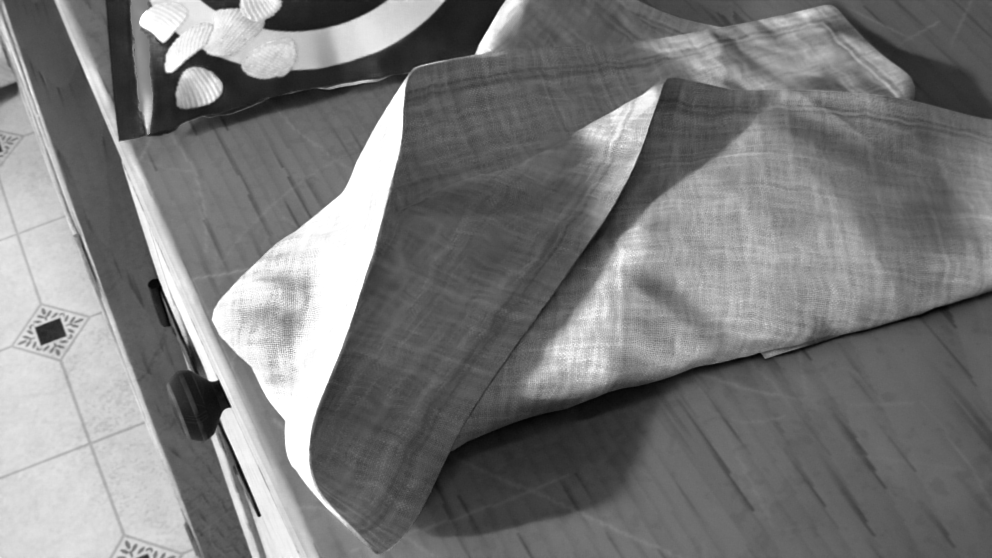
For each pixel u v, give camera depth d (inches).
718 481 15.81
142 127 19.71
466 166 18.62
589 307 16.65
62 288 65.33
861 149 18.46
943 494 15.46
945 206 17.72
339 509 15.43
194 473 45.31
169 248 18.82
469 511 15.78
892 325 17.04
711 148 18.55
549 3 19.75
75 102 34.59
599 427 16.39
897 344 16.85
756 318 16.38
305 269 17.14
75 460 58.97
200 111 19.72
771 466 15.88
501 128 19.01
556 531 15.54
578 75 19.69
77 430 59.98
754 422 16.28
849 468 15.78
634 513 15.62
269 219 18.88
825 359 16.79
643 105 18.40
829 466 15.82
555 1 19.81
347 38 19.64
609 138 18.24
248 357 16.67
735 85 19.77
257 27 19.48
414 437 15.96
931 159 18.50
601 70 19.83
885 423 16.14
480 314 16.82
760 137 18.52
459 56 19.83
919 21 20.67
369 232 16.71
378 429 16.09
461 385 16.17
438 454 15.84
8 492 58.10
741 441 16.13
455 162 18.67
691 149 18.63
